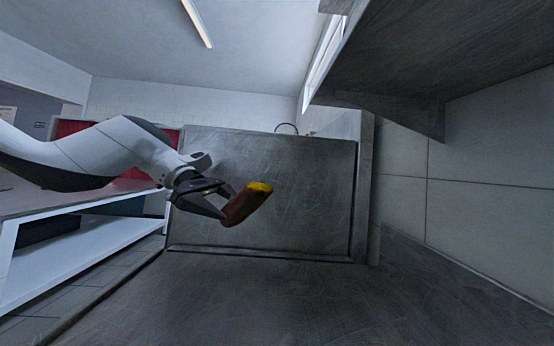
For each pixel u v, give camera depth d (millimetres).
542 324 161
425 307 276
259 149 448
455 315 233
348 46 183
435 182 296
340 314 254
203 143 442
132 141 240
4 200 798
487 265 216
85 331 200
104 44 1854
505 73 205
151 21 1473
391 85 255
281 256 401
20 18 1576
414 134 353
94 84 2665
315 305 267
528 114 195
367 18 148
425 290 279
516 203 196
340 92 285
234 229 429
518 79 206
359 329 233
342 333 225
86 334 196
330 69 229
